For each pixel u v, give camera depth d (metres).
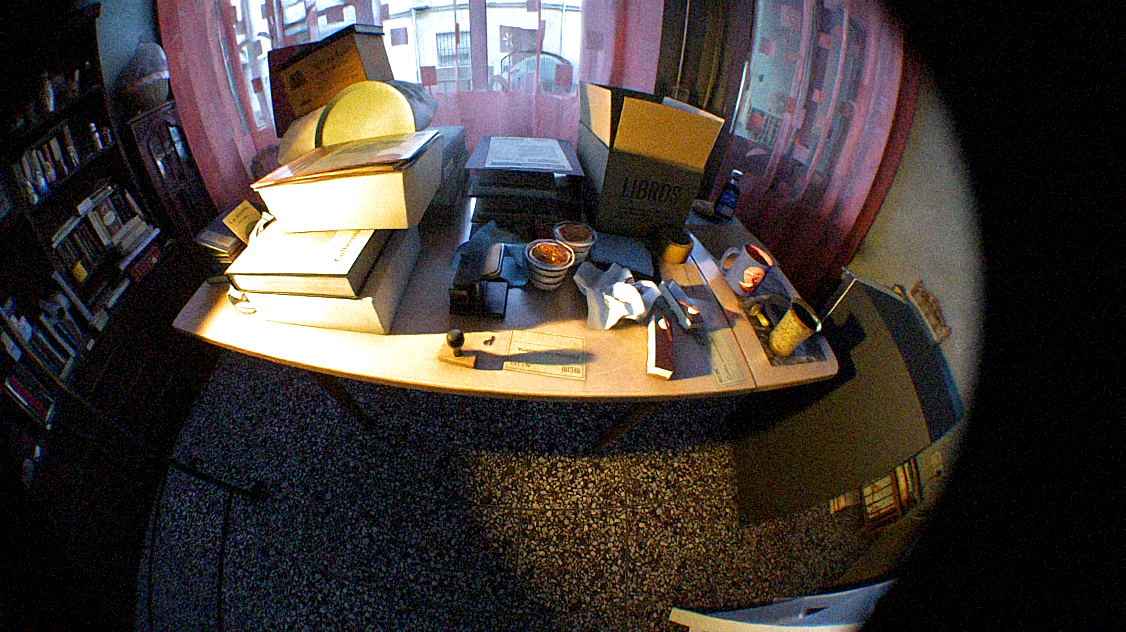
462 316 0.511
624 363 0.427
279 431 1.012
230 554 0.557
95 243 0.515
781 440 0.594
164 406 0.808
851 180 0.615
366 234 0.458
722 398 1.048
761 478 0.619
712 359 0.413
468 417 1.105
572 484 0.888
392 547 0.727
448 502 0.860
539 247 0.532
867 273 0.741
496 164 0.647
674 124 0.454
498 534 0.773
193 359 1.054
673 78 0.785
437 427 1.074
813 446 0.433
